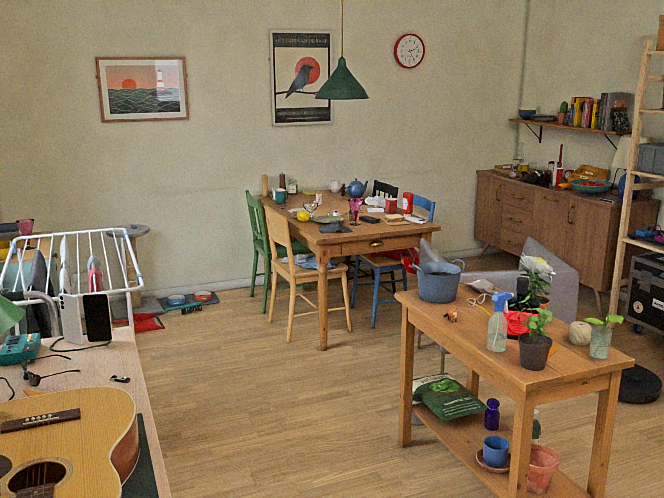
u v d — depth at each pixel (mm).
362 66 4972
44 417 1358
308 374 3646
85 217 4491
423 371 3675
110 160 4453
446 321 2467
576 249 4539
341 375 3633
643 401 3300
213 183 4772
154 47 4367
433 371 3675
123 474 1322
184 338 4133
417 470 2782
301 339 4109
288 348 3980
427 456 2881
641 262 3990
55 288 3690
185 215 4756
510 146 5700
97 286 2555
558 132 5209
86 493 1133
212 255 4918
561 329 2388
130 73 4345
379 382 3551
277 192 4562
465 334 2348
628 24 4443
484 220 5557
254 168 4861
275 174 4937
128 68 4332
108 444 1279
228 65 4585
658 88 4272
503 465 2466
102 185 4477
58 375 1800
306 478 2732
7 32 4019
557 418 3183
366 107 5076
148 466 1384
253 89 4699
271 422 3160
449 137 5438
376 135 5174
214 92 4598
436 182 5507
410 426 2929
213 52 4522
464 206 5684
